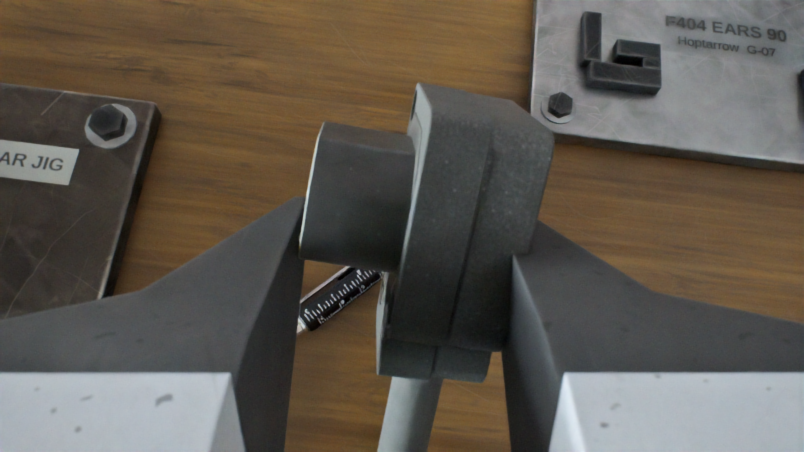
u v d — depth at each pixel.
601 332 0.082
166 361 0.078
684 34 0.323
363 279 0.272
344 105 0.311
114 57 0.313
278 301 0.101
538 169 0.102
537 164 0.101
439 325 0.108
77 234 0.270
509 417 0.109
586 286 0.095
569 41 0.318
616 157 0.309
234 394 0.075
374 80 0.316
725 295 0.289
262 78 0.313
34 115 0.287
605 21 0.323
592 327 0.084
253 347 0.084
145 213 0.287
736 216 0.302
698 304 0.090
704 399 0.071
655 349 0.080
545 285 0.095
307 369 0.269
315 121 0.307
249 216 0.290
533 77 0.310
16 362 0.077
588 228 0.296
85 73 0.309
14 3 0.320
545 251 0.107
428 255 0.105
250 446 0.082
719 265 0.294
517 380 0.101
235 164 0.298
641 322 0.085
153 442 0.066
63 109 0.289
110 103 0.291
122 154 0.283
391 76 0.317
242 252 0.105
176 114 0.304
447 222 0.103
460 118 0.101
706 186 0.307
